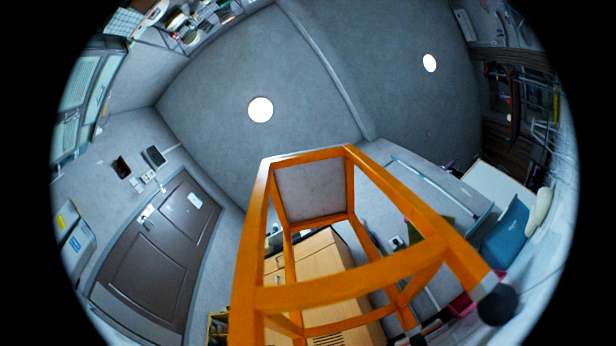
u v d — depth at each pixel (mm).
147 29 387
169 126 1726
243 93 1817
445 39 1674
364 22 1553
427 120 2450
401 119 2367
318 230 1063
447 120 2520
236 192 2439
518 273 117
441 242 189
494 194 692
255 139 2134
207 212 1809
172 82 1451
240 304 154
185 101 1647
